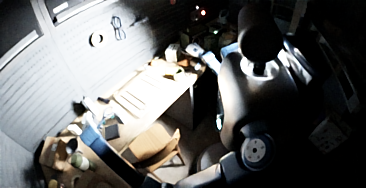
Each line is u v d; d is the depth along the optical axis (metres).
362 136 1.457
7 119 0.457
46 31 0.471
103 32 0.894
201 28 1.478
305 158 0.891
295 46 0.426
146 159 0.897
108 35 0.977
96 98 1.108
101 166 0.746
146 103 1.044
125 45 1.149
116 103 1.090
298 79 0.424
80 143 0.844
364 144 1.348
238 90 0.447
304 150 0.852
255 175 0.367
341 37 1.596
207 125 1.991
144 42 1.305
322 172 1.257
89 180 0.554
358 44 2.099
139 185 0.528
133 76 1.298
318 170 1.345
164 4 1.275
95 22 0.841
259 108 0.401
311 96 0.410
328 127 0.700
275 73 0.454
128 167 0.535
